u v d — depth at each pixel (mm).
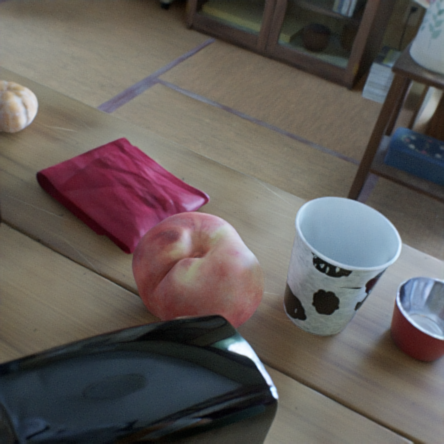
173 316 381
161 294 384
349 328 458
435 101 2425
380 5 2146
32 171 540
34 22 2379
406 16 2447
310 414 394
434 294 462
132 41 2389
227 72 2311
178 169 580
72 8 2545
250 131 2001
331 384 415
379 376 427
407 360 443
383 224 430
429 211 1816
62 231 487
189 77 2228
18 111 557
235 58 2421
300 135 2035
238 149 1904
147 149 597
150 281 392
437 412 411
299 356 429
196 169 585
